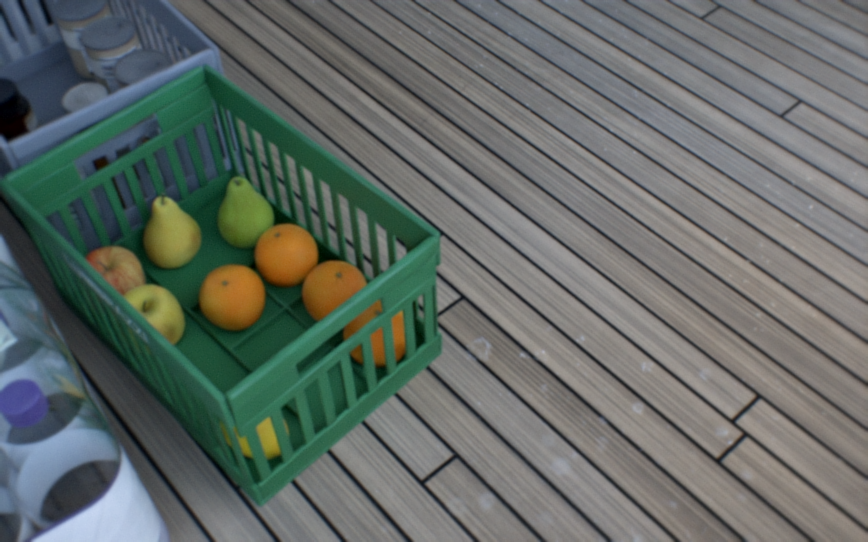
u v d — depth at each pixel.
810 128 1.326
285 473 0.979
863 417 1.032
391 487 0.994
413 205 1.252
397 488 0.993
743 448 1.012
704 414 1.039
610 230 1.215
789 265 1.170
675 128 1.334
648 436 1.024
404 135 1.339
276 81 1.423
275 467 0.968
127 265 1.107
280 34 1.497
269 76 1.431
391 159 1.309
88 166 1.126
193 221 1.160
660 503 0.974
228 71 1.441
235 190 1.132
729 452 1.009
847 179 1.261
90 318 1.096
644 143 1.316
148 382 1.042
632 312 1.131
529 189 1.265
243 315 1.079
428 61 1.444
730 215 1.226
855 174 1.267
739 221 1.219
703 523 0.959
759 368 1.075
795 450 1.008
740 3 1.517
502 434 1.030
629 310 1.133
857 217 1.218
